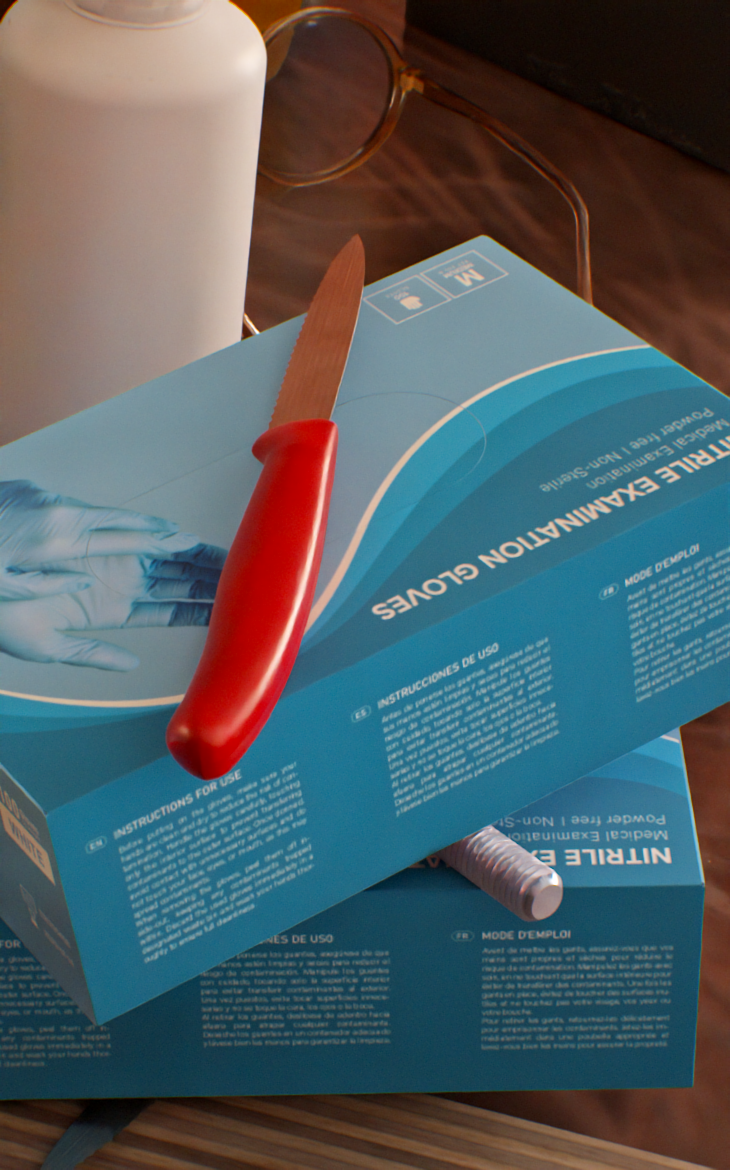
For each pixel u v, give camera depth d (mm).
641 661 675
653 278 1055
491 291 731
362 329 726
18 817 626
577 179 1107
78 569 668
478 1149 718
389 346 719
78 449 703
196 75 796
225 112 804
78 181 805
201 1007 694
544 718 668
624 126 1143
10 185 820
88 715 630
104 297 823
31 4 812
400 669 639
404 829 662
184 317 833
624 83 1135
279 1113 722
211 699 607
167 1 795
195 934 645
